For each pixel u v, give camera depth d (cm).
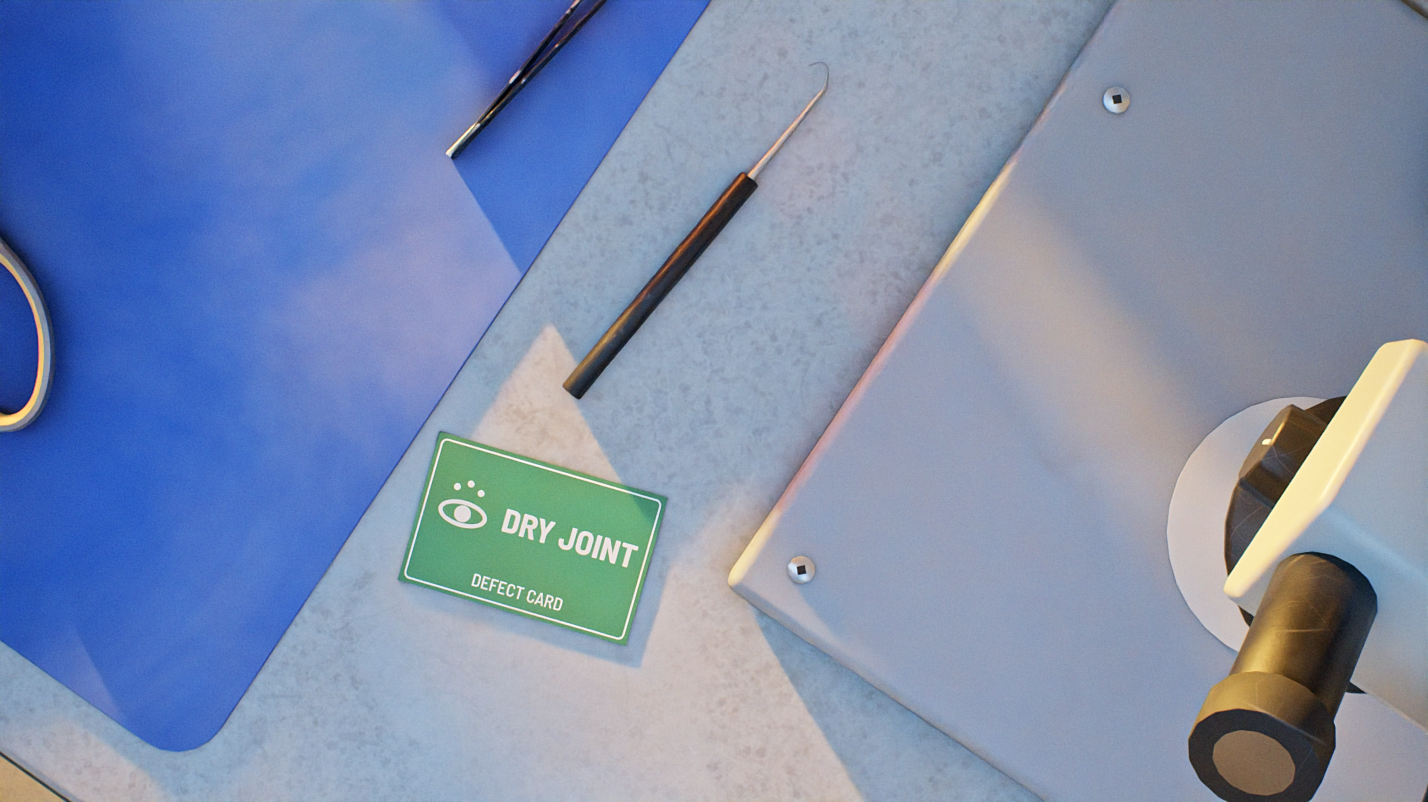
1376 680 85.0
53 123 113.1
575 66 113.1
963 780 112.9
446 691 112.9
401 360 112.9
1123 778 111.3
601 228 113.2
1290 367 111.6
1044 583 111.4
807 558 111.3
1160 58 111.8
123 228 113.0
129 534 112.8
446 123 113.1
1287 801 79.2
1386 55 111.8
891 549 111.4
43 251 113.0
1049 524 111.4
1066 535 111.4
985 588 111.4
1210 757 79.4
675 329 113.2
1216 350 111.6
